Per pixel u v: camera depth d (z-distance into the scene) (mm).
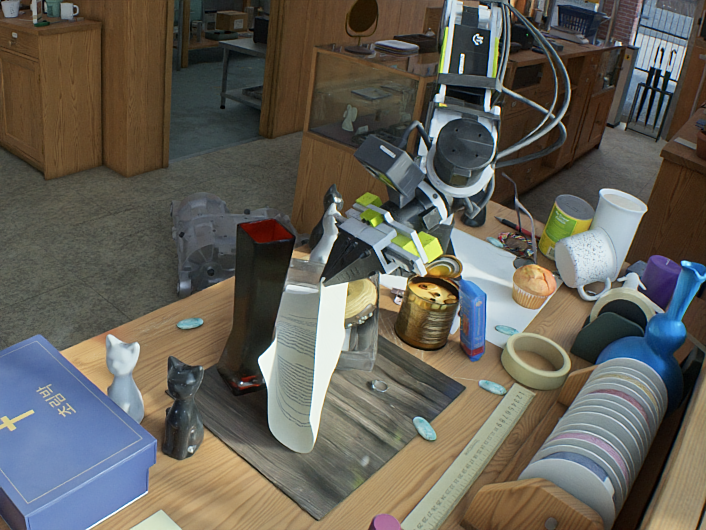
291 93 4023
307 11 3775
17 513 481
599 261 852
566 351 773
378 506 568
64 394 593
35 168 3562
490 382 713
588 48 3308
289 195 3305
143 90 3257
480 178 613
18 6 3333
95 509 538
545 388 703
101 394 594
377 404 691
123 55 3126
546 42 681
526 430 647
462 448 630
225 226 2415
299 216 2743
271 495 585
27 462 518
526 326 825
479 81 680
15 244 2789
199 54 6370
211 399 700
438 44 839
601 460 449
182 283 2315
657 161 4301
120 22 3056
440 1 4734
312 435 635
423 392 707
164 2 3083
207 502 578
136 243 2815
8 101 3521
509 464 590
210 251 2358
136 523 556
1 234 2869
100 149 3546
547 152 811
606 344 723
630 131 5028
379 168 615
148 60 3190
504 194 3113
